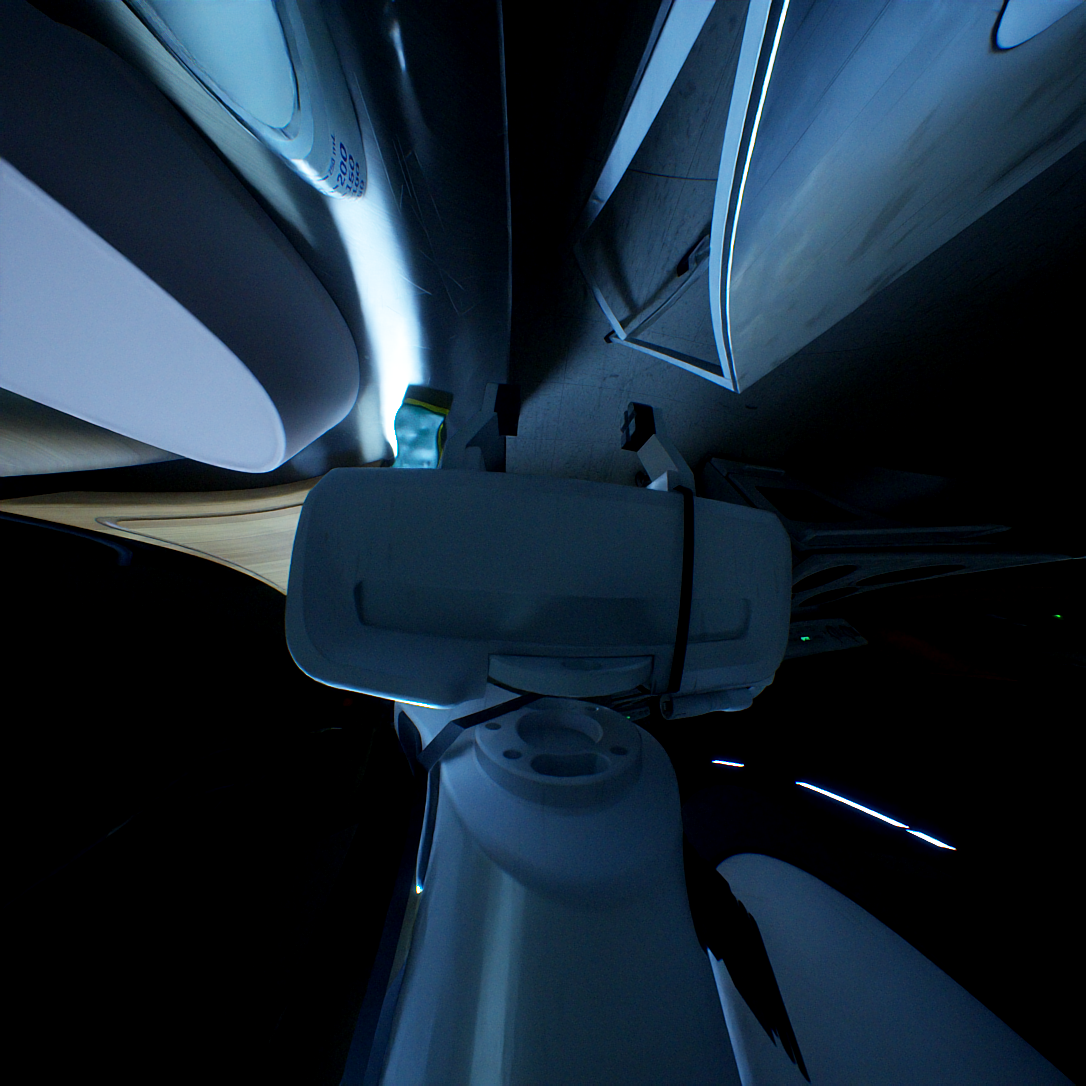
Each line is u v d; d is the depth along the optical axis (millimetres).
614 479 1587
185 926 2771
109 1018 2650
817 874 99
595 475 1551
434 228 207
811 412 1319
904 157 297
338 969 2932
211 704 2228
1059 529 996
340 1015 2554
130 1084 2533
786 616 86
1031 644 1556
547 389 1143
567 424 1291
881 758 4468
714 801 120
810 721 5067
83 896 2611
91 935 3034
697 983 50
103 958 2992
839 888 98
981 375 1360
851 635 1230
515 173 671
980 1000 93
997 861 3827
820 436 1455
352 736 3775
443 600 79
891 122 283
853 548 972
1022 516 1021
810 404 1281
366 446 354
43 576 1600
